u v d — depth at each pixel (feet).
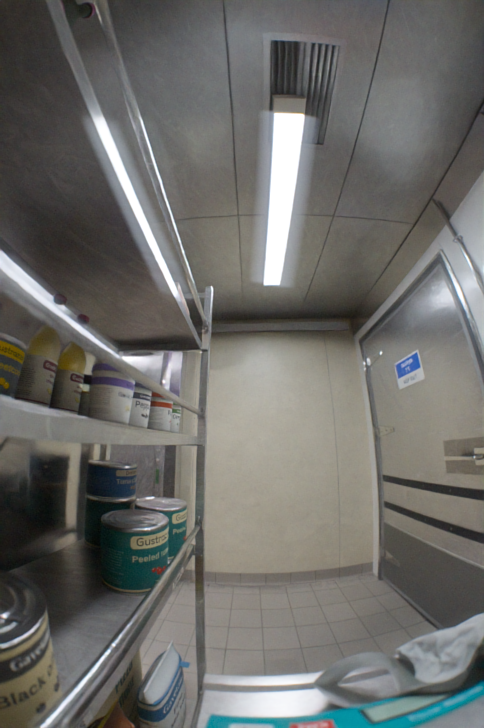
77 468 2.195
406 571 3.354
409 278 4.207
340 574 4.669
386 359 5.267
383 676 0.349
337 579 4.584
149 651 2.306
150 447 5.901
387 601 3.251
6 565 1.057
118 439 0.976
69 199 1.075
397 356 4.797
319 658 2.146
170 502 2.041
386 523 4.531
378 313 5.582
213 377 6.993
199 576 1.986
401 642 2.016
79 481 2.190
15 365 1.073
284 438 6.217
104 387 1.216
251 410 6.565
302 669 1.966
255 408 6.579
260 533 5.311
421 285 3.844
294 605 3.758
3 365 0.992
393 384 4.944
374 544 4.844
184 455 6.200
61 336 2.123
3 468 1.310
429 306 3.680
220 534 5.355
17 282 0.419
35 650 0.288
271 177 3.136
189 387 6.921
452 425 3.050
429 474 3.441
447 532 2.660
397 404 4.746
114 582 1.148
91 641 0.644
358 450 5.923
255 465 6.000
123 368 0.934
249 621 3.315
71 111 0.662
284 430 6.298
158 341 2.930
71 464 2.112
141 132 0.964
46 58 0.435
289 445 6.137
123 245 1.447
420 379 3.974
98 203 1.130
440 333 3.424
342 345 7.107
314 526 5.271
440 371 3.427
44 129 0.699
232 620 3.353
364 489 5.508
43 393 1.337
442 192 2.900
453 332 3.111
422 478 3.616
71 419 0.688
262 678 0.436
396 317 4.797
